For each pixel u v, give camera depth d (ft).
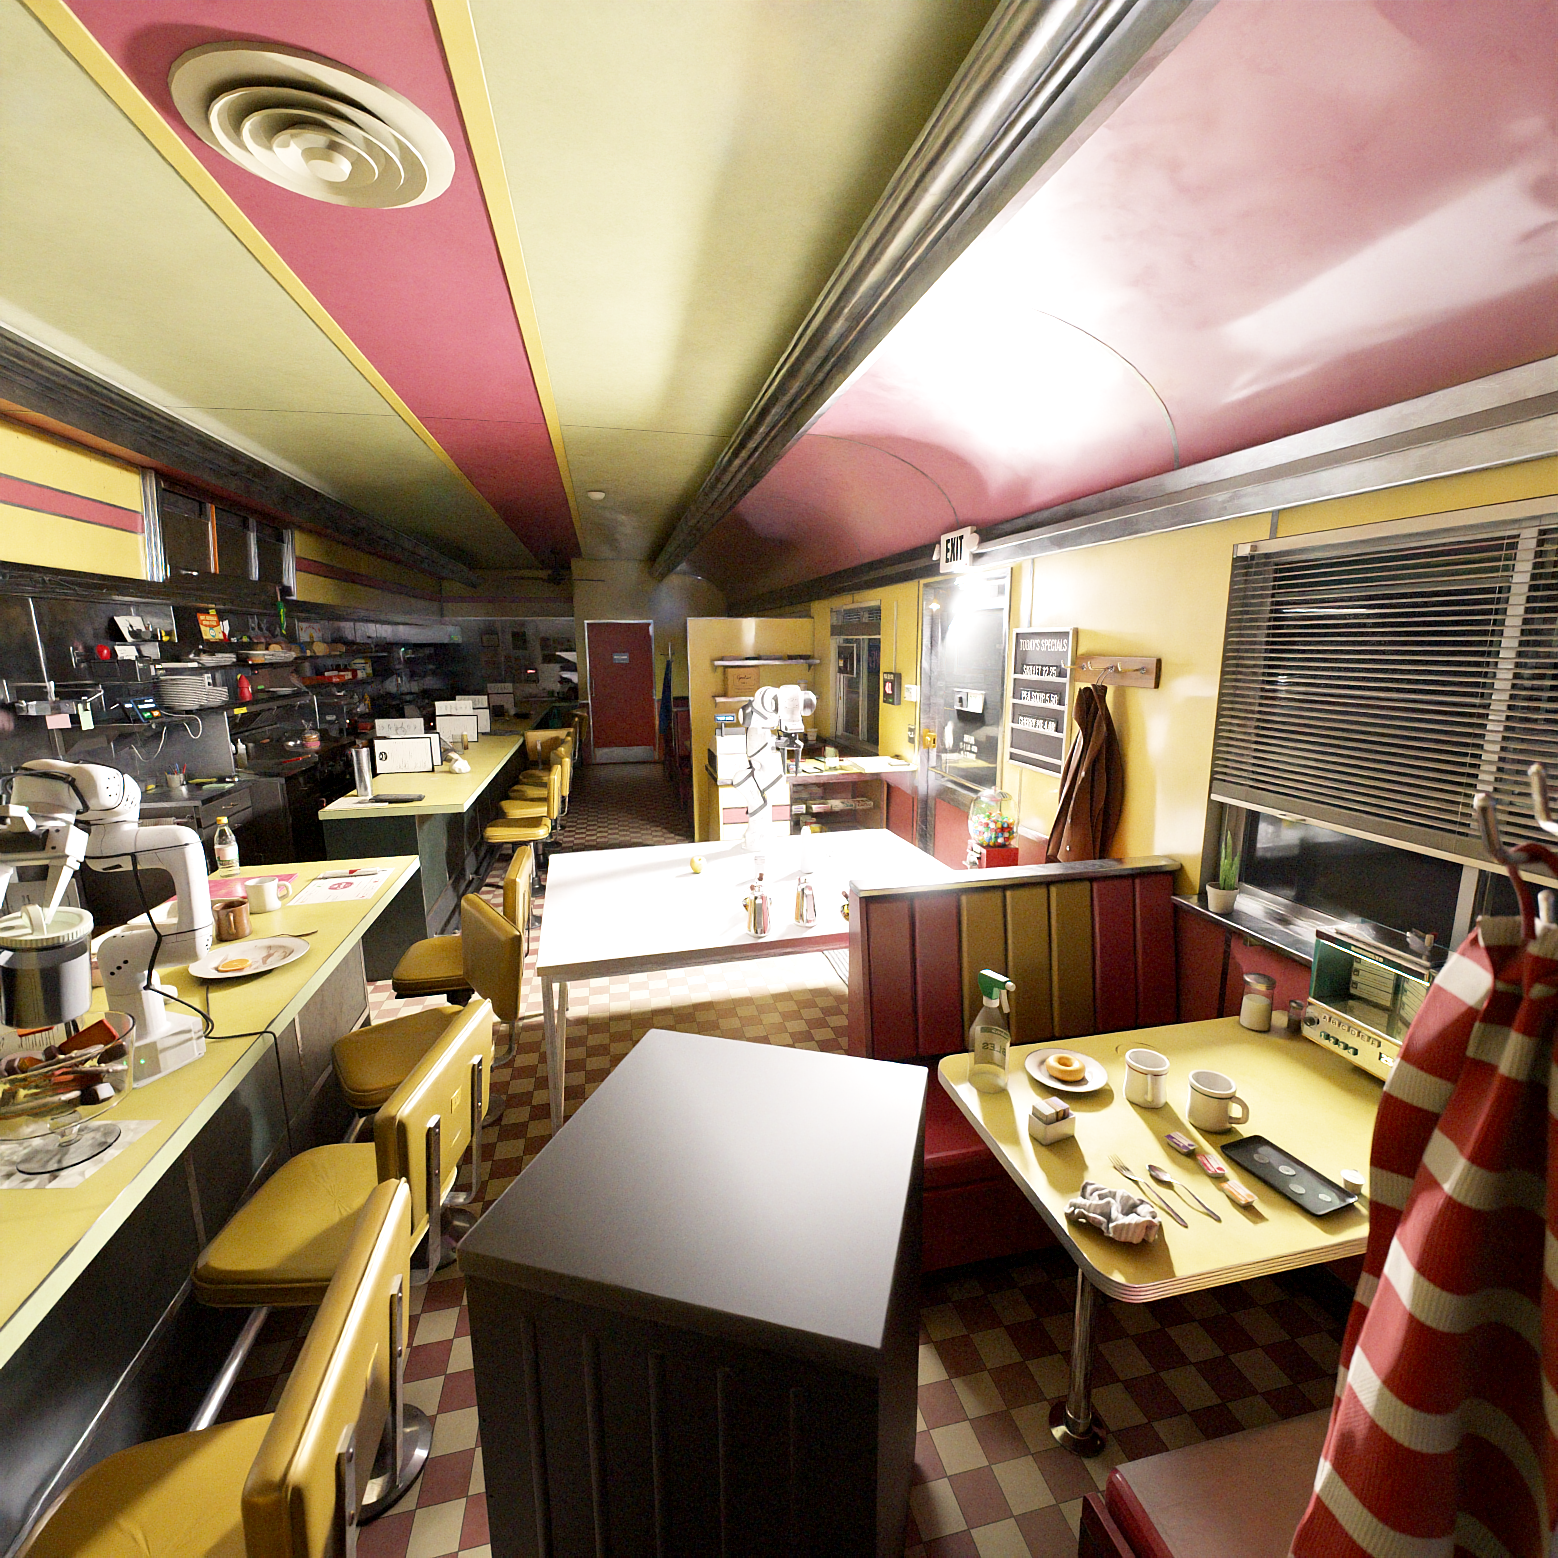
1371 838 6.062
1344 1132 5.215
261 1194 5.141
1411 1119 2.046
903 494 13.458
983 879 7.568
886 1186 3.906
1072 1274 7.056
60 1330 4.494
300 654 21.952
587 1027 11.613
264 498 14.674
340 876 8.985
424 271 7.754
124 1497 3.326
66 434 11.544
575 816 25.608
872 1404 3.113
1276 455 6.589
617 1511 3.626
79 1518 3.258
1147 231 5.752
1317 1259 4.253
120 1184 3.922
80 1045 4.296
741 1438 3.336
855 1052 7.673
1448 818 5.505
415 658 35.458
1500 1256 1.878
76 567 12.066
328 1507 2.662
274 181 6.032
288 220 6.818
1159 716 8.298
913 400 9.815
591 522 24.049
